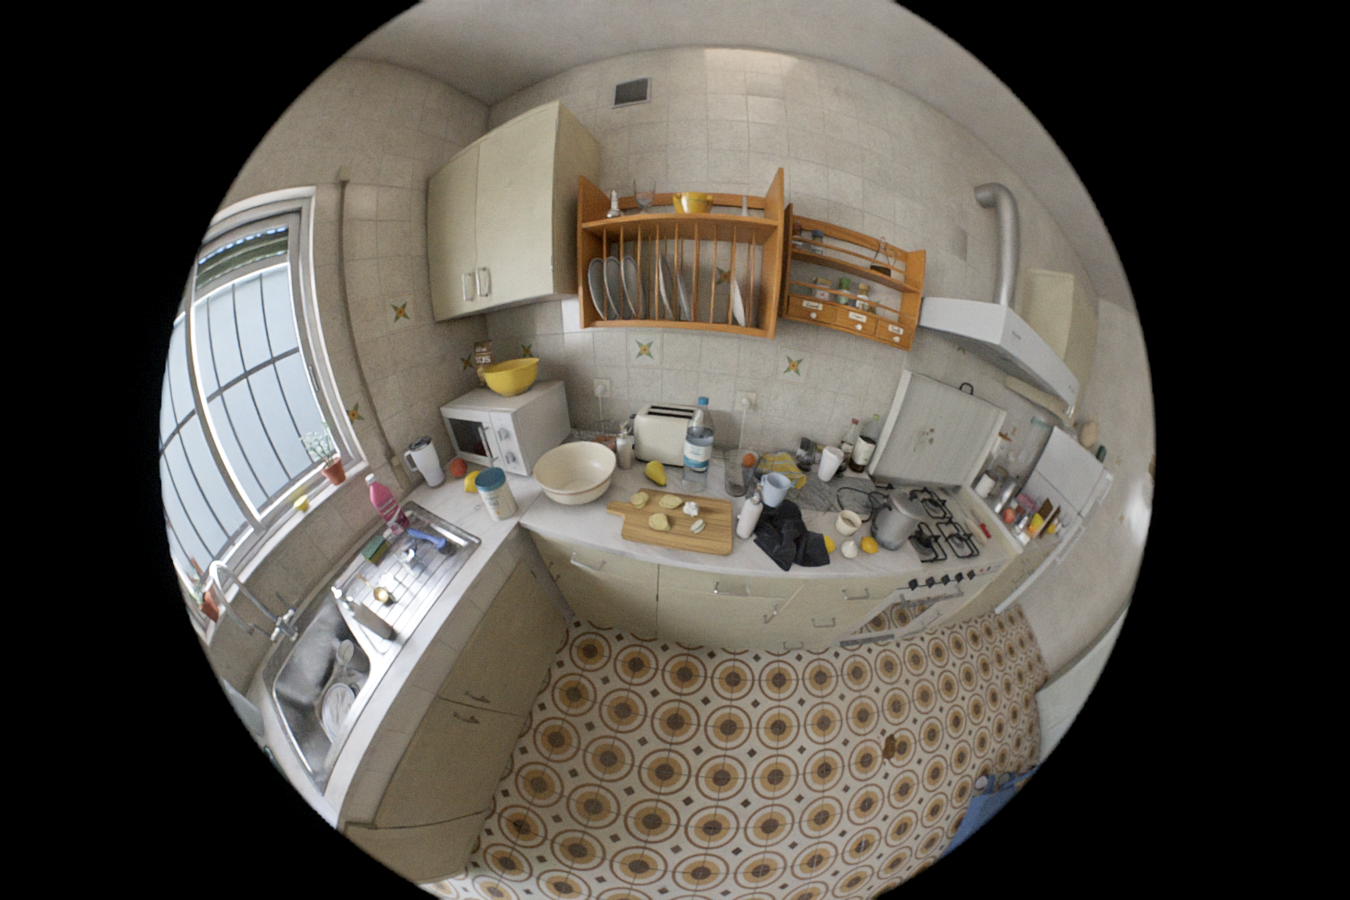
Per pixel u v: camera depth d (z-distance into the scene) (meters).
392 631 0.292
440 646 0.364
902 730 0.359
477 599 0.528
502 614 0.604
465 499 0.732
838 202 0.490
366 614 0.238
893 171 0.324
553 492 0.653
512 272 0.586
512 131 0.318
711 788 0.410
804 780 0.352
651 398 1.059
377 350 0.506
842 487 0.813
